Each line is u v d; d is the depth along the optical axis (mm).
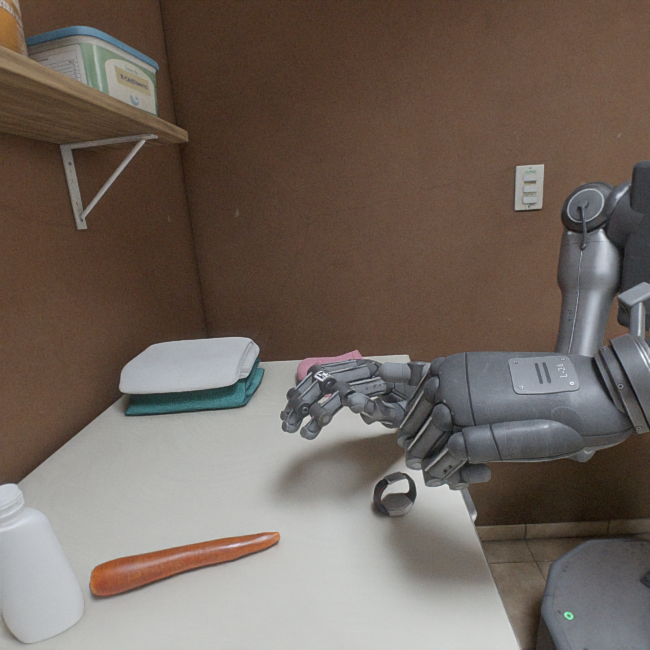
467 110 1079
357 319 1258
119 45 573
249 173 1157
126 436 631
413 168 1129
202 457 560
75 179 688
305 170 1147
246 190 1171
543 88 1052
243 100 1104
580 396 250
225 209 1189
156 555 364
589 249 752
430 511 428
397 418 414
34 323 590
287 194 1168
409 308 1240
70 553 403
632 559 1030
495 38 1027
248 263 1230
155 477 522
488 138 1095
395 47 1047
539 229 1153
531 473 1374
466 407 271
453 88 1066
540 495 1397
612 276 729
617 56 1019
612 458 1342
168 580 366
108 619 330
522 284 1200
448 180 1132
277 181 1159
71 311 673
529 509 1415
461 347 1264
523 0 998
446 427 279
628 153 1082
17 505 290
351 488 475
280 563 377
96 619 330
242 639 308
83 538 423
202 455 565
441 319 1243
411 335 1263
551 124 1075
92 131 593
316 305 1254
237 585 357
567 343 760
